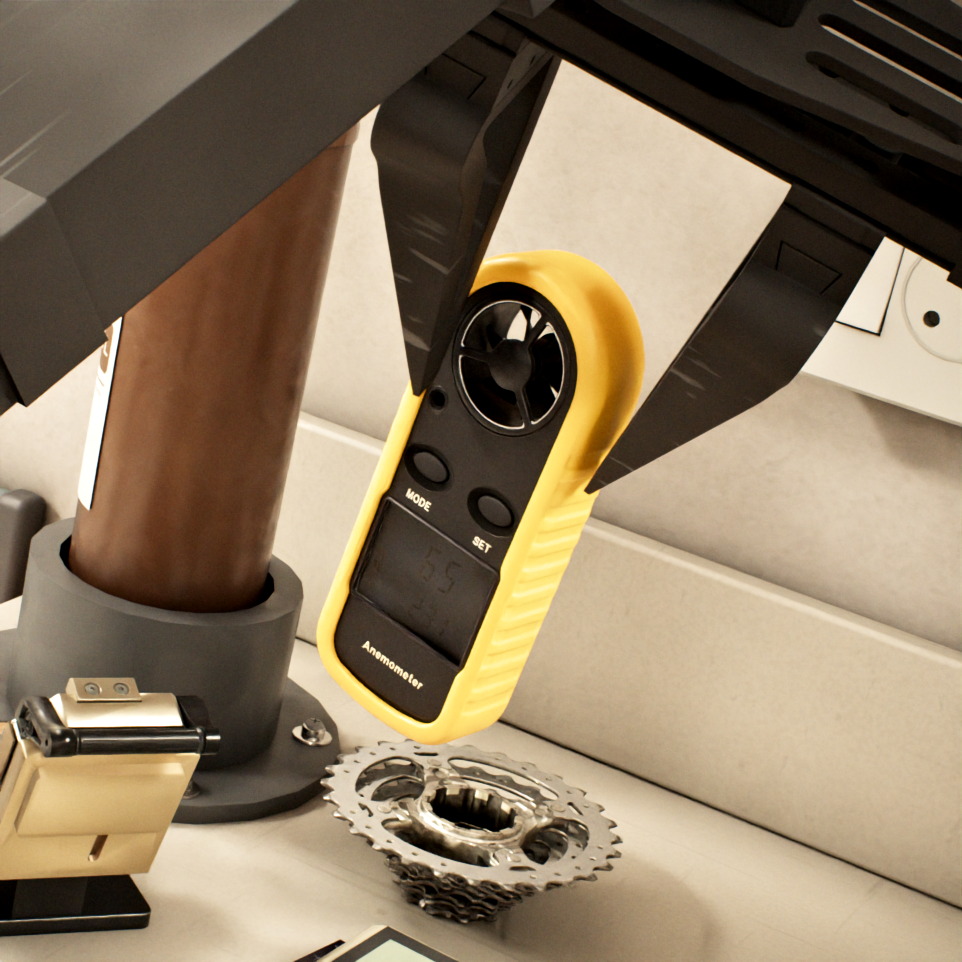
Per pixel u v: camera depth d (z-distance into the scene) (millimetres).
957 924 979
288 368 922
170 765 770
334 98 298
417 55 306
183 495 923
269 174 296
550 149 1026
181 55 286
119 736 736
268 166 295
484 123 452
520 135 489
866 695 990
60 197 274
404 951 769
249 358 908
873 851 1003
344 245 1082
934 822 988
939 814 986
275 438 932
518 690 1066
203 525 929
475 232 497
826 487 1001
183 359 905
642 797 1032
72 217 276
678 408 477
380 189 474
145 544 931
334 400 1102
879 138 417
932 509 981
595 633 1042
